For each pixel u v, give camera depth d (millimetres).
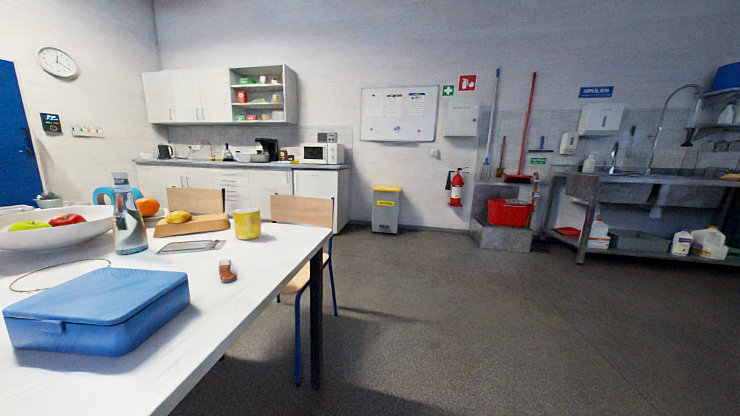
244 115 3315
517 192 2792
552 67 2500
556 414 901
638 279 1951
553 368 1100
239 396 940
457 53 2668
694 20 2198
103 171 2962
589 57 2417
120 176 600
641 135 2436
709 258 1989
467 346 1216
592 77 2442
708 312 1541
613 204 2607
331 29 2918
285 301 1550
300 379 992
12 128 1948
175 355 321
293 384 994
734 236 2332
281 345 1194
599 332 1338
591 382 1035
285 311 1452
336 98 3061
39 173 2110
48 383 279
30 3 2309
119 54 3041
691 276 2025
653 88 2352
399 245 2569
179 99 3206
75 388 274
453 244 2637
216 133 3544
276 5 3011
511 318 1437
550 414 901
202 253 645
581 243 2156
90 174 2841
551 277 1950
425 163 2967
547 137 2622
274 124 3254
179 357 318
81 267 553
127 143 3196
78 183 2741
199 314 403
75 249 651
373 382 1011
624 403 948
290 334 1268
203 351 329
